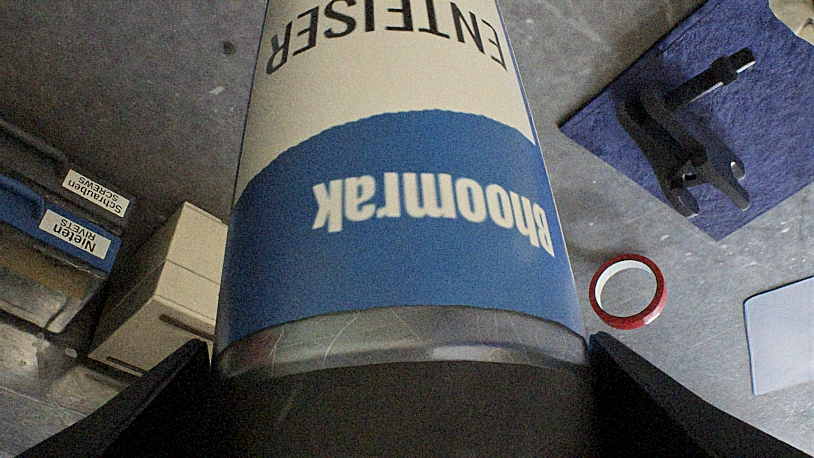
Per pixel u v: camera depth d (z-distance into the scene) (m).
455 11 0.103
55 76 0.451
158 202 0.597
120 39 0.422
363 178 0.077
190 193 0.583
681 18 0.390
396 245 0.070
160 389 0.071
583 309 0.763
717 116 0.462
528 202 0.083
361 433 0.058
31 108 0.481
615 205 0.578
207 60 0.442
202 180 0.566
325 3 0.103
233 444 0.066
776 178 0.522
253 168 0.090
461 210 0.075
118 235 0.584
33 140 0.482
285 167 0.083
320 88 0.089
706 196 0.552
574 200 0.574
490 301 0.068
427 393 0.061
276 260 0.074
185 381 0.079
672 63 0.421
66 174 0.532
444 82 0.089
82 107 0.482
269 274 0.074
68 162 0.539
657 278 0.607
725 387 1.027
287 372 0.065
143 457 0.064
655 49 0.412
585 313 0.772
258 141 0.093
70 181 0.532
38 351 0.625
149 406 0.067
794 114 0.450
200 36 0.423
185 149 0.529
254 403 0.066
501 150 0.086
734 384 1.015
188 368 0.081
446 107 0.086
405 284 0.067
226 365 0.073
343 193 0.076
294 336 0.067
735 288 0.711
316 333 0.066
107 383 0.678
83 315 0.692
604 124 0.481
